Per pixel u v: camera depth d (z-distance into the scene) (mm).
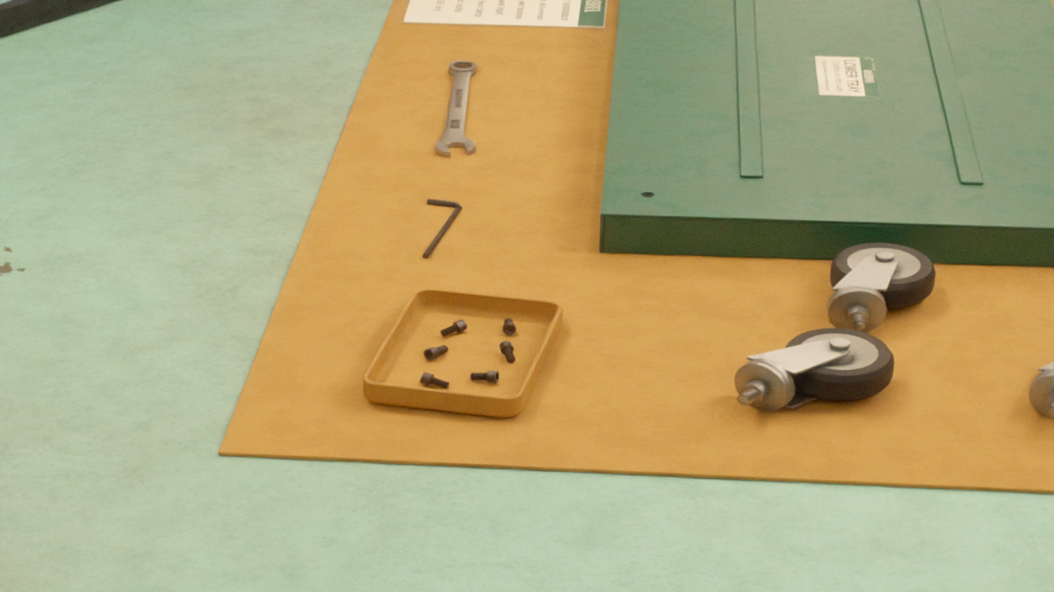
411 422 1571
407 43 2184
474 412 1574
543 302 1687
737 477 1515
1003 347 1669
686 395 1606
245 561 1430
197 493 1498
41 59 2153
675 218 1777
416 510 1482
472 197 1886
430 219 1849
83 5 2257
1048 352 1663
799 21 2141
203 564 1427
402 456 1533
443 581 1412
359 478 1515
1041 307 1723
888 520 1475
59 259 1792
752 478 1514
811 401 1599
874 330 1690
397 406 1590
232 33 2214
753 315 1710
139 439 1557
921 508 1487
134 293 1743
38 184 1912
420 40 2191
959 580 1416
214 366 1645
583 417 1579
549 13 2250
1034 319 1707
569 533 1460
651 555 1438
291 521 1470
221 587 1406
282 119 2033
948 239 1772
